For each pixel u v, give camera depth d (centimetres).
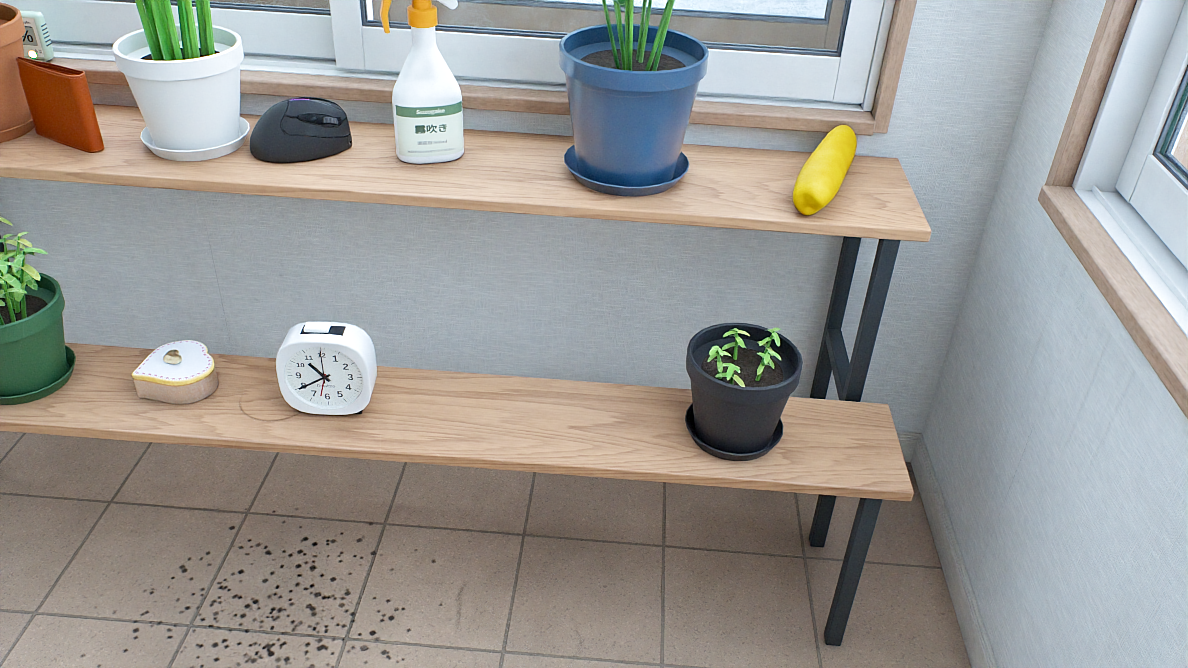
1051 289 109.5
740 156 123.8
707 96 126.5
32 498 140.1
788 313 141.7
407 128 114.6
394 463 149.5
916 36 118.2
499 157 120.3
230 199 137.0
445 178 114.7
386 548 135.2
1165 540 83.3
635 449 112.6
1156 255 96.0
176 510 139.4
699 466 110.6
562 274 140.4
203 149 114.5
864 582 134.0
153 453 149.0
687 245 136.4
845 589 118.9
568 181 115.6
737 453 111.6
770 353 110.0
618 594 130.3
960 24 117.0
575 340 146.8
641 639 124.5
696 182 116.9
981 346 129.7
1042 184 114.0
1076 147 106.3
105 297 148.0
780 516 143.8
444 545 136.2
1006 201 124.7
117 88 128.7
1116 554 91.2
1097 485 95.8
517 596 129.3
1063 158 107.1
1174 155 106.1
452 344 148.7
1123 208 104.4
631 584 131.9
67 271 145.8
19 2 128.4
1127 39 98.6
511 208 111.0
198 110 112.3
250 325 149.2
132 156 115.9
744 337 115.2
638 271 139.3
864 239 134.1
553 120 127.3
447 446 111.5
